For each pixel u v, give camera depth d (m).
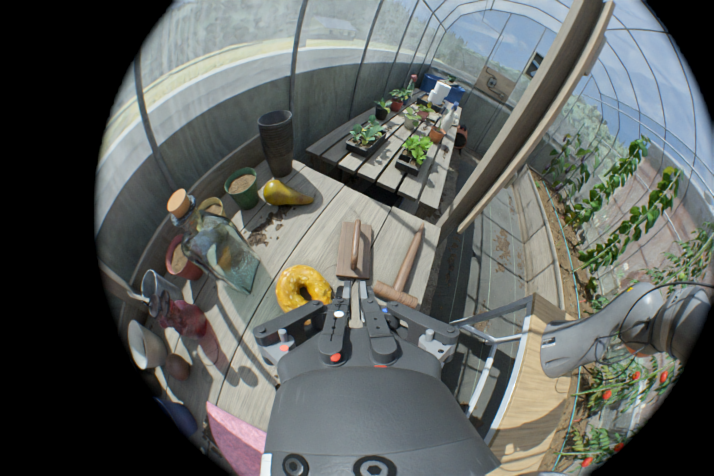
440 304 1.165
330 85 0.769
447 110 1.556
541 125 0.263
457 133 2.419
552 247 1.389
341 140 0.779
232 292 0.228
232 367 0.139
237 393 0.108
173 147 0.169
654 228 1.042
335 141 0.737
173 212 0.086
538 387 0.309
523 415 0.240
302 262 0.331
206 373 0.091
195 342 0.116
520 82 2.098
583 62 0.137
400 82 1.731
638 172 1.535
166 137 0.132
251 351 0.182
